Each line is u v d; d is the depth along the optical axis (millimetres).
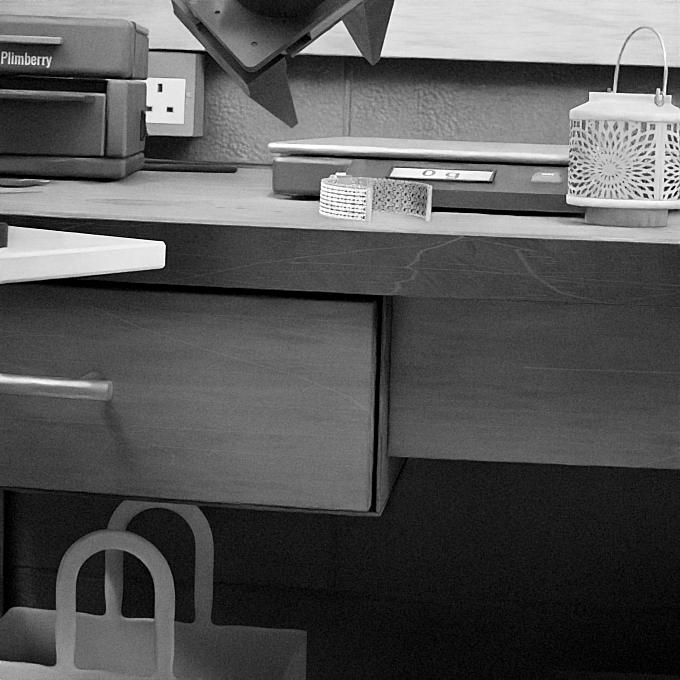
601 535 1737
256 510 1762
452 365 1060
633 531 1735
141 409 1027
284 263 1005
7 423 1032
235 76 883
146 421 1026
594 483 1739
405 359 1062
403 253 1001
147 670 1429
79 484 1028
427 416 1060
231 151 1776
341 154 1241
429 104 1763
